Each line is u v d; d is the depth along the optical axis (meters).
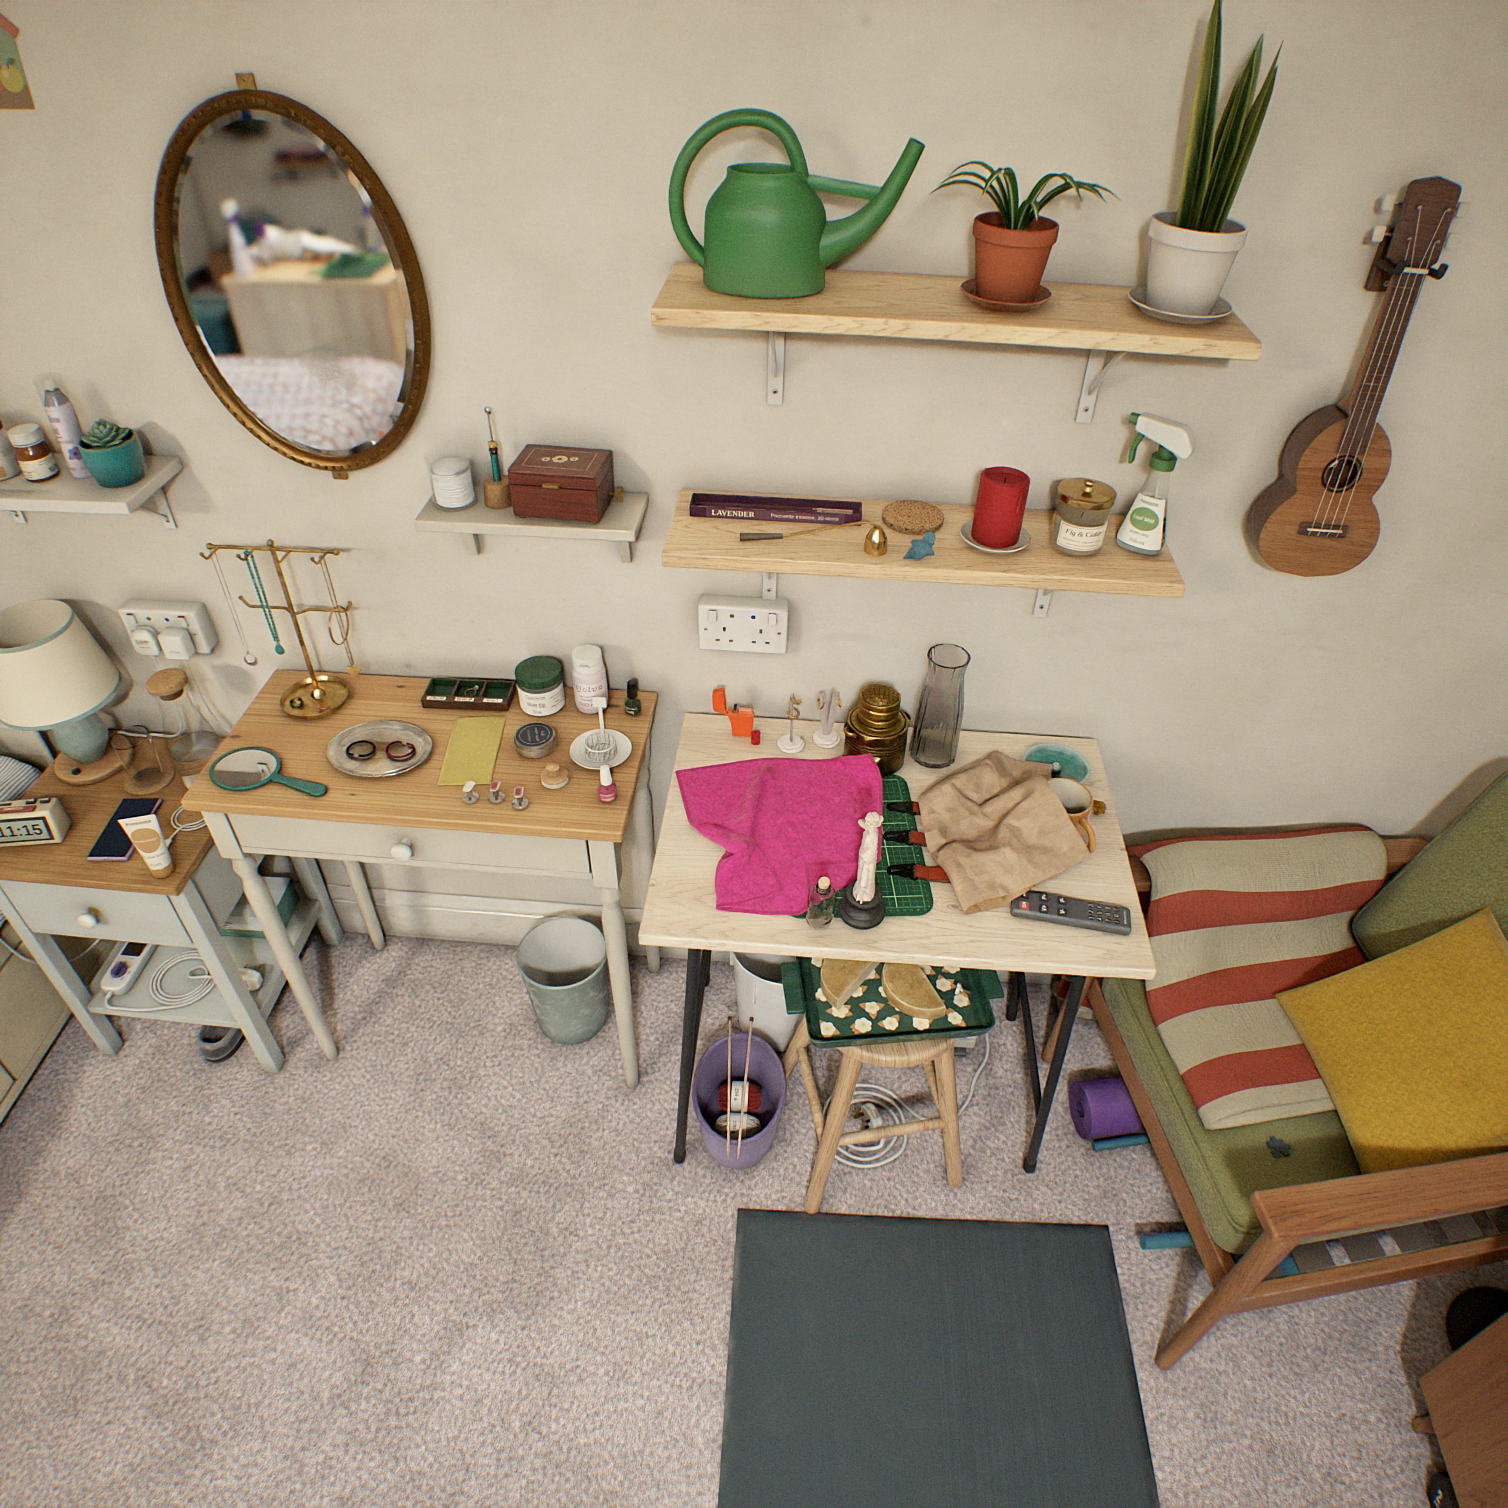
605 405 1.476
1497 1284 1.744
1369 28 1.102
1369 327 1.318
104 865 1.673
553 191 1.291
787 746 1.716
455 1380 1.613
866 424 1.467
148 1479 1.480
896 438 1.477
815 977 1.694
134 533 1.675
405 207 1.314
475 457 1.545
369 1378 1.609
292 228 1.330
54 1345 1.618
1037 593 1.622
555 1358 1.645
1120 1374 1.636
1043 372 1.397
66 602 1.780
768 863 1.519
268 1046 1.981
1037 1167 1.919
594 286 1.367
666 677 1.793
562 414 1.490
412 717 1.720
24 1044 1.923
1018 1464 1.535
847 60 1.172
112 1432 1.526
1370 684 1.689
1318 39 1.114
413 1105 1.987
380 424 1.509
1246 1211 1.462
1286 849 1.750
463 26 1.174
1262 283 1.296
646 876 2.034
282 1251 1.760
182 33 1.191
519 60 1.195
